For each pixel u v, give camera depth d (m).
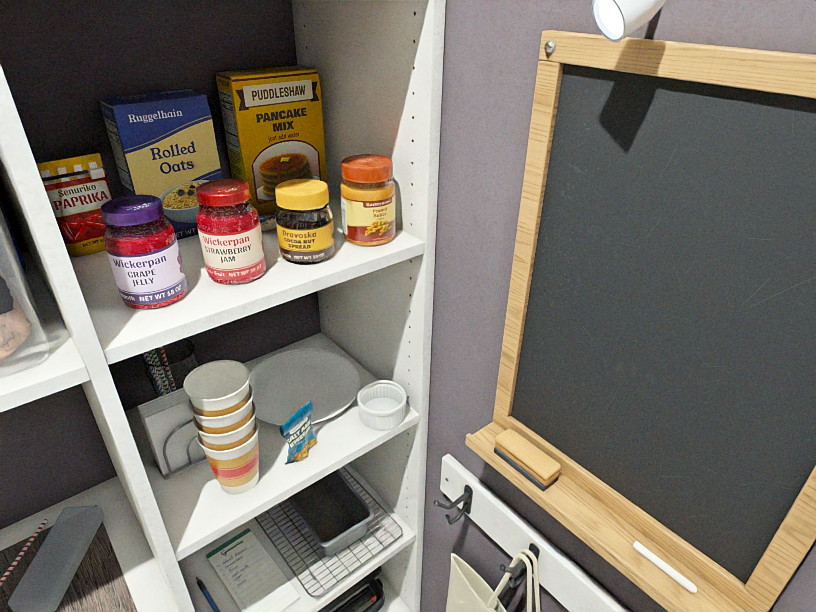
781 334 0.481
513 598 1.002
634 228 0.558
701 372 0.553
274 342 1.163
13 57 0.695
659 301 0.563
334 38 0.831
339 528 1.182
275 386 1.057
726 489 0.574
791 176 0.436
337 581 1.083
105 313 0.636
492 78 0.648
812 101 0.409
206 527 0.795
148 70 0.799
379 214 0.776
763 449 0.528
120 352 0.586
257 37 0.879
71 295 0.526
